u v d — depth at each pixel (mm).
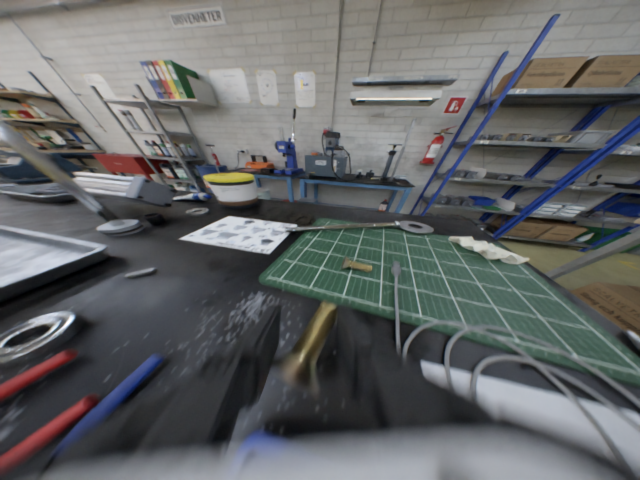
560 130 1410
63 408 116
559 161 1562
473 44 1185
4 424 108
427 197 2051
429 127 1581
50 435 99
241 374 50
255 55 1469
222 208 489
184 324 173
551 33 1090
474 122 1488
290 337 166
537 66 988
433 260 292
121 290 208
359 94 1156
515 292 231
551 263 1563
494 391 134
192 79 1528
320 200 2489
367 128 1693
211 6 1312
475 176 1605
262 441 94
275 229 379
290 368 69
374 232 382
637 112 1253
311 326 91
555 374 147
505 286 241
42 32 1678
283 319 183
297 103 1662
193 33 1450
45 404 117
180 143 2280
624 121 1299
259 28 1346
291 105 1686
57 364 130
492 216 2101
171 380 132
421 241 353
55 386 126
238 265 261
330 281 234
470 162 1721
